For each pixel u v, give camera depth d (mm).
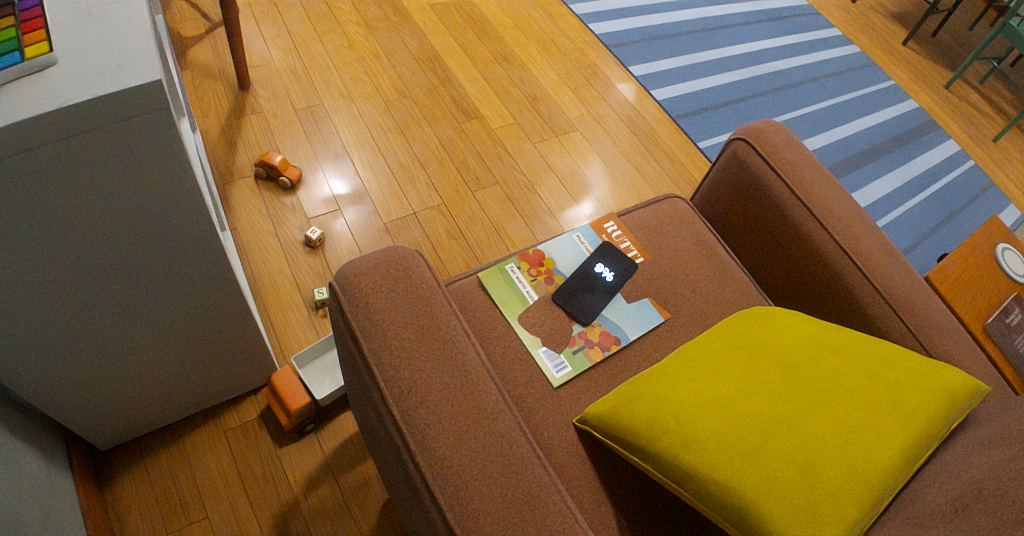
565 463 728
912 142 2168
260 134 1450
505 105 1714
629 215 1010
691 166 1749
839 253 854
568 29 2017
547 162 1619
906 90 2428
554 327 825
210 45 1597
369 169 1466
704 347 743
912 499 524
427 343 598
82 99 464
